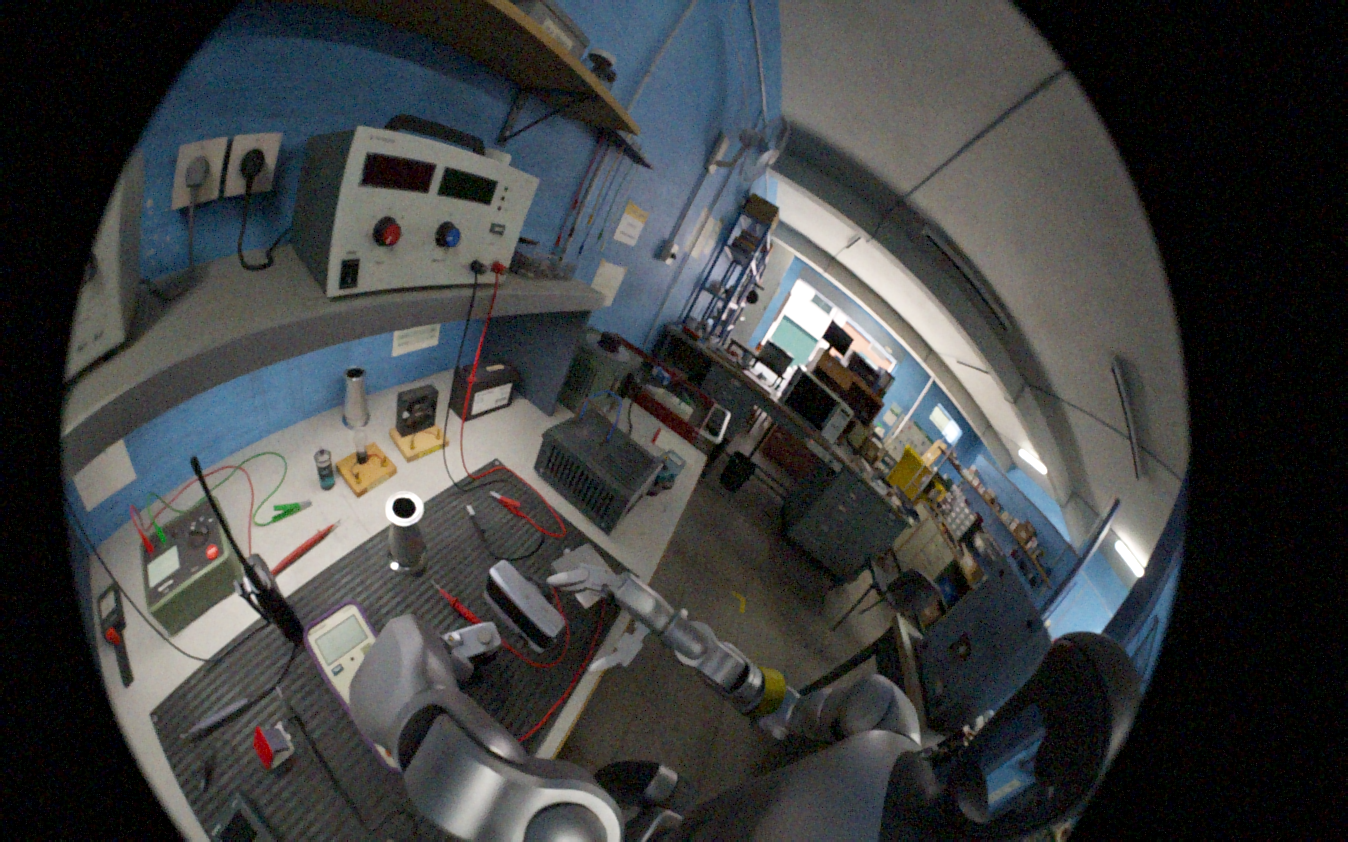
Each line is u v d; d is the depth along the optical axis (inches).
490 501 21.56
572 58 10.72
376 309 9.61
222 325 4.29
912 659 30.22
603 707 41.68
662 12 16.21
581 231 35.91
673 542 77.49
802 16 21.93
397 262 9.63
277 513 11.73
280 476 13.14
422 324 12.26
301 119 5.46
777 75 43.54
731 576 77.33
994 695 16.20
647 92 25.76
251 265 6.41
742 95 40.74
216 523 7.07
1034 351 45.79
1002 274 41.09
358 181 6.09
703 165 49.97
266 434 13.82
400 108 10.28
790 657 63.89
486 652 12.01
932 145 30.60
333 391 18.71
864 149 52.53
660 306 81.73
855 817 4.14
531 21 7.23
